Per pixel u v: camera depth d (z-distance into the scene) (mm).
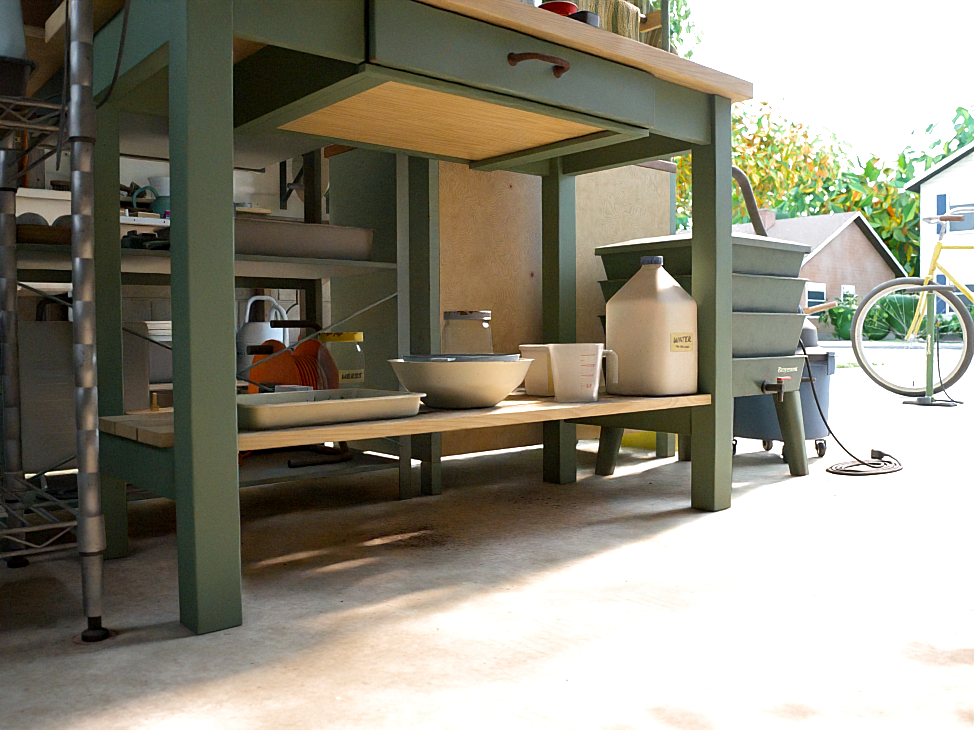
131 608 1130
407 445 1885
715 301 1713
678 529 1579
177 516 1061
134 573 1299
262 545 1478
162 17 1088
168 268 1786
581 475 2194
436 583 1249
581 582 1248
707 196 1718
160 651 975
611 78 1479
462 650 981
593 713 812
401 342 1867
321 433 1143
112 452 1293
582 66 1430
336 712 817
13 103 970
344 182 2171
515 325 2085
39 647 981
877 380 4767
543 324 2087
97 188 1350
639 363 1665
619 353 1702
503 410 1393
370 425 1194
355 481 2126
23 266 1680
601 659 949
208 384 1029
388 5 1173
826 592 1181
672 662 937
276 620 1086
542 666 931
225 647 990
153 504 1838
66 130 978
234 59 1461
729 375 1750
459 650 981
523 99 1384
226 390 1044
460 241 1966
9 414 1316
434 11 1225
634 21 2452
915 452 2535
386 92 1329
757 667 918
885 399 4532
